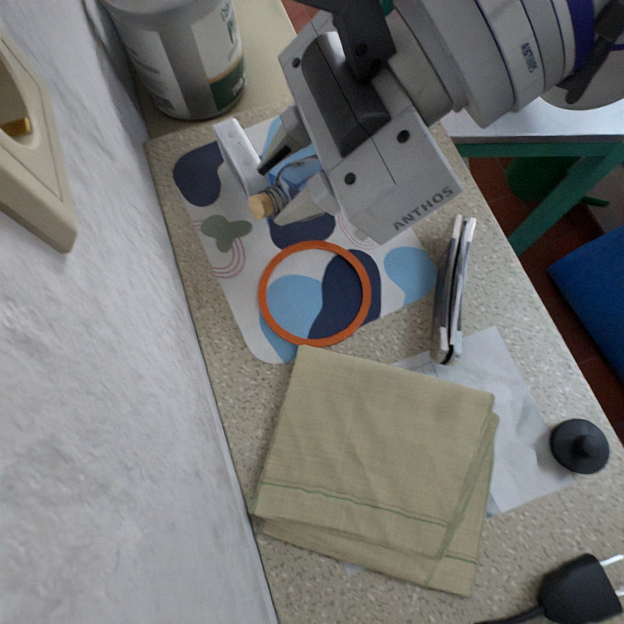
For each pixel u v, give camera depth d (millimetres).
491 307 329
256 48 465
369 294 328
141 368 186
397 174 186
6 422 92
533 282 1292
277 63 458
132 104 410
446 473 285
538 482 290
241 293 333
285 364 318
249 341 321
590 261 1145
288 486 283
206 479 224
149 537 139
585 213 1296
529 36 163
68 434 114
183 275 341
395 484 283
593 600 256
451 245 319
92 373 139
